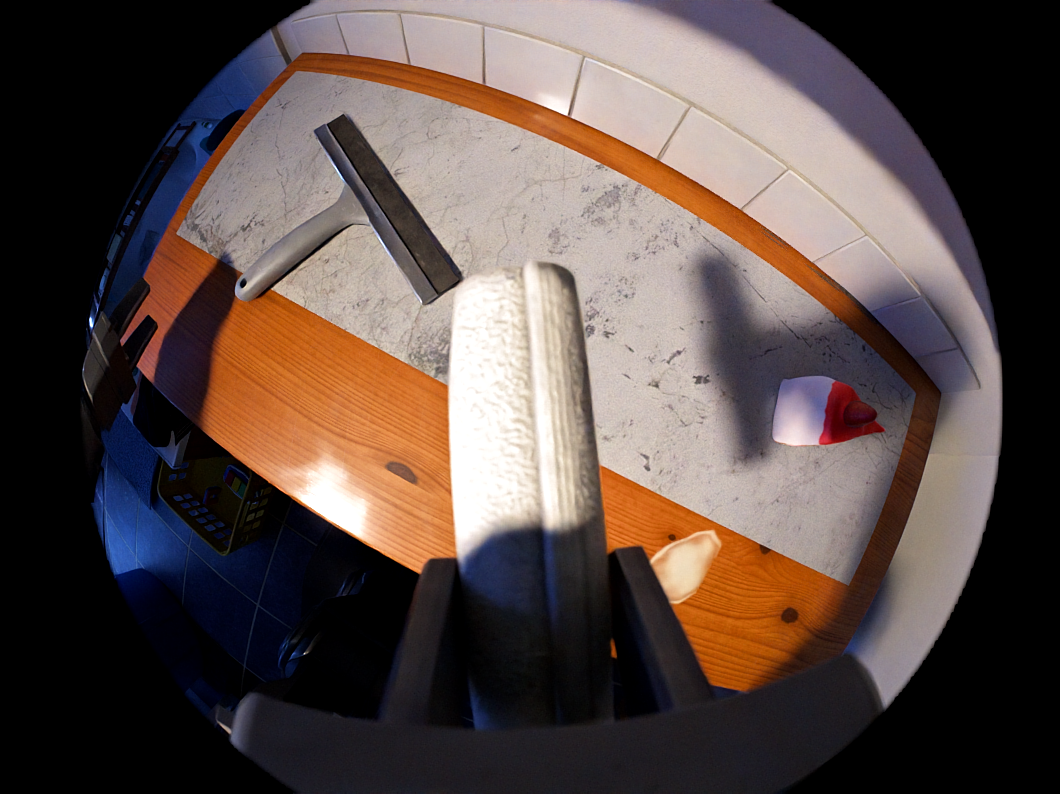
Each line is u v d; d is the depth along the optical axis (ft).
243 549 3.808
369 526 1.218
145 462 3.655
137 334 0.941
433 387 1.247
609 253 1.295
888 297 1.202
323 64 1.251
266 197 1.218
